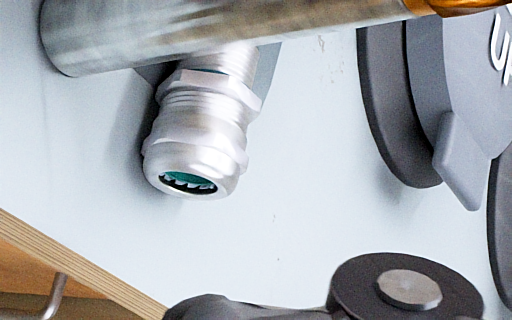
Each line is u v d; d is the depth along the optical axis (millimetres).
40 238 195
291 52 263
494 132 310
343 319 65
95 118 200
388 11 137
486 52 297
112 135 205
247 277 252
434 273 69
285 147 264
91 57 179
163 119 204
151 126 216
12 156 182
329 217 287
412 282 67
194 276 233
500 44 305
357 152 299
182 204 227
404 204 331
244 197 249
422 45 289
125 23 168
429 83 292
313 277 281
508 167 396
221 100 201
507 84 315
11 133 182
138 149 212
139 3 164
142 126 213
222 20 154
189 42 163
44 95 188
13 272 685
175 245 226
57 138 192
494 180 395
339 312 65
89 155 200
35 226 188
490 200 396
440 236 359
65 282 642
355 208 300
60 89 192
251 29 153
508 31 310
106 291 227
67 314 729
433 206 352
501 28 305
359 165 301
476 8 132
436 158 290
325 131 282
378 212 314
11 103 181
